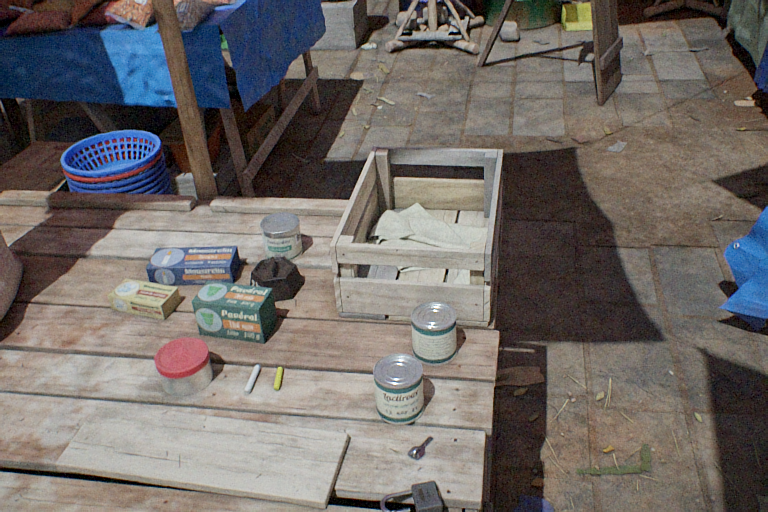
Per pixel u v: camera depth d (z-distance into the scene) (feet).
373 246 4.301
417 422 3.885
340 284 4.486
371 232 5.205
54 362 4.437
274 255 5.145
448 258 4.245
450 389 4.056
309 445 3.710
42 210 5.999
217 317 4.445
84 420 4.023
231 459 3.665
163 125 13.318
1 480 3.715
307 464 3.611
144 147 8.907
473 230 5.248
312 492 3.472
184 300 4.872
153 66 9.213
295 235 5.114
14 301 4.995
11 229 5.772
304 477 3.547
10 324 4.771
